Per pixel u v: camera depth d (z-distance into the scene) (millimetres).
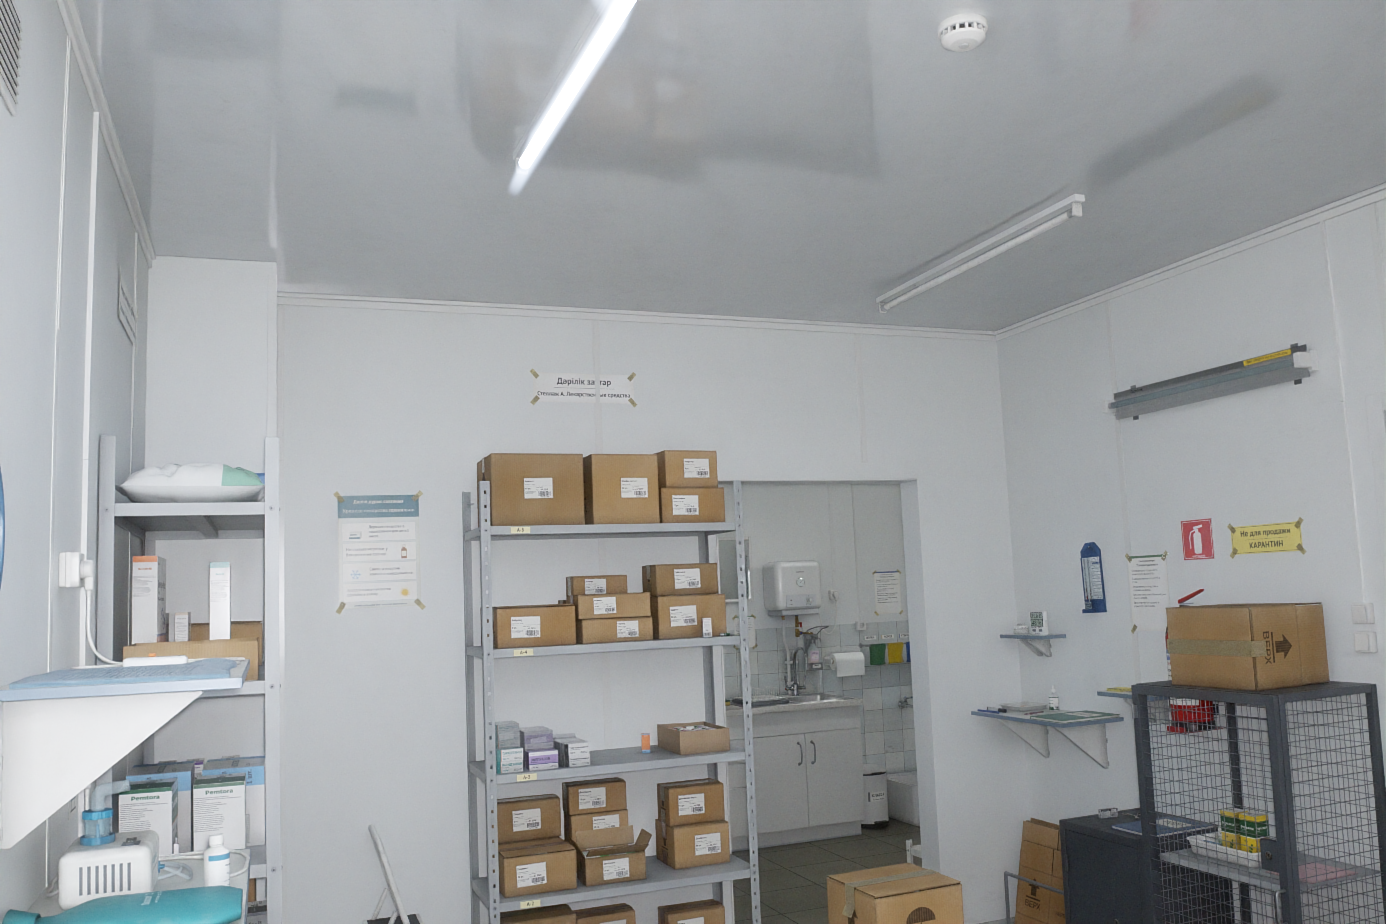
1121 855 3911
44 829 1931
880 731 7725
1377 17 2336
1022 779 5031
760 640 7479
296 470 4063
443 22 2232
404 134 2764
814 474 4832
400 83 2489
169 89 2457
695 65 2467
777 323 4842
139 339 3368
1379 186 3389
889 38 2376
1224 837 3656
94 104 2411
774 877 6059
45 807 1642
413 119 2680
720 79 2541
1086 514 4683
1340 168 3241
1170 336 4239
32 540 1856
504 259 3829
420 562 4185
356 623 4075
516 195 3224
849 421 4926
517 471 4003
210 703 3505
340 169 2968
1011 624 5108
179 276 3623
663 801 4237
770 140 2902
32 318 1848
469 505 4271
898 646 7721
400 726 4088
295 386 4097
